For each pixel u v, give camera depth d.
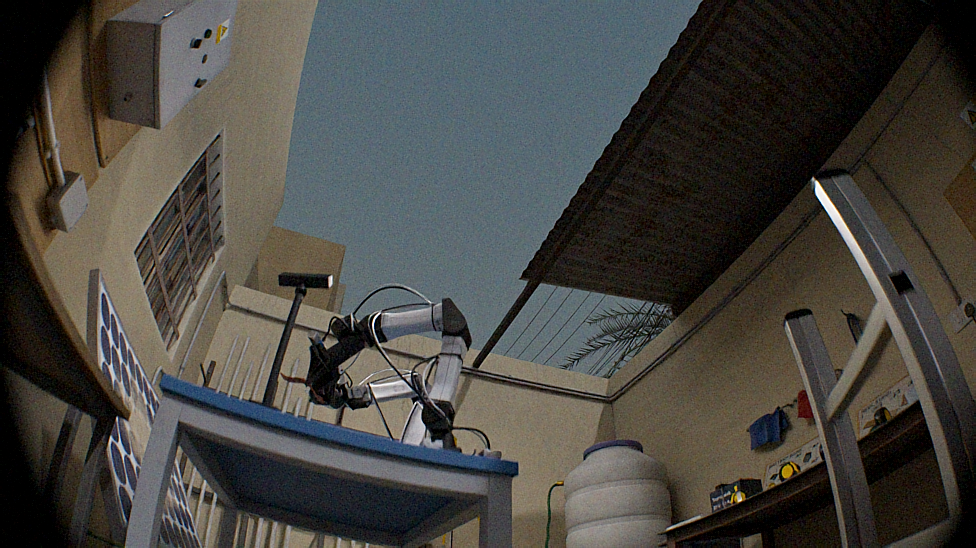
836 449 0.568
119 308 1.159
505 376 3.127
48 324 0.351
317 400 1.256
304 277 0.938
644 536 1.973
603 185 1.963
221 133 1.744
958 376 0.276
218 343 2.405
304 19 2.197
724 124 1.813
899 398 1.233
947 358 0.293
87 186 0.792
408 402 2.742
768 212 2.263
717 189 2.143
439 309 1.272
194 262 2.051
